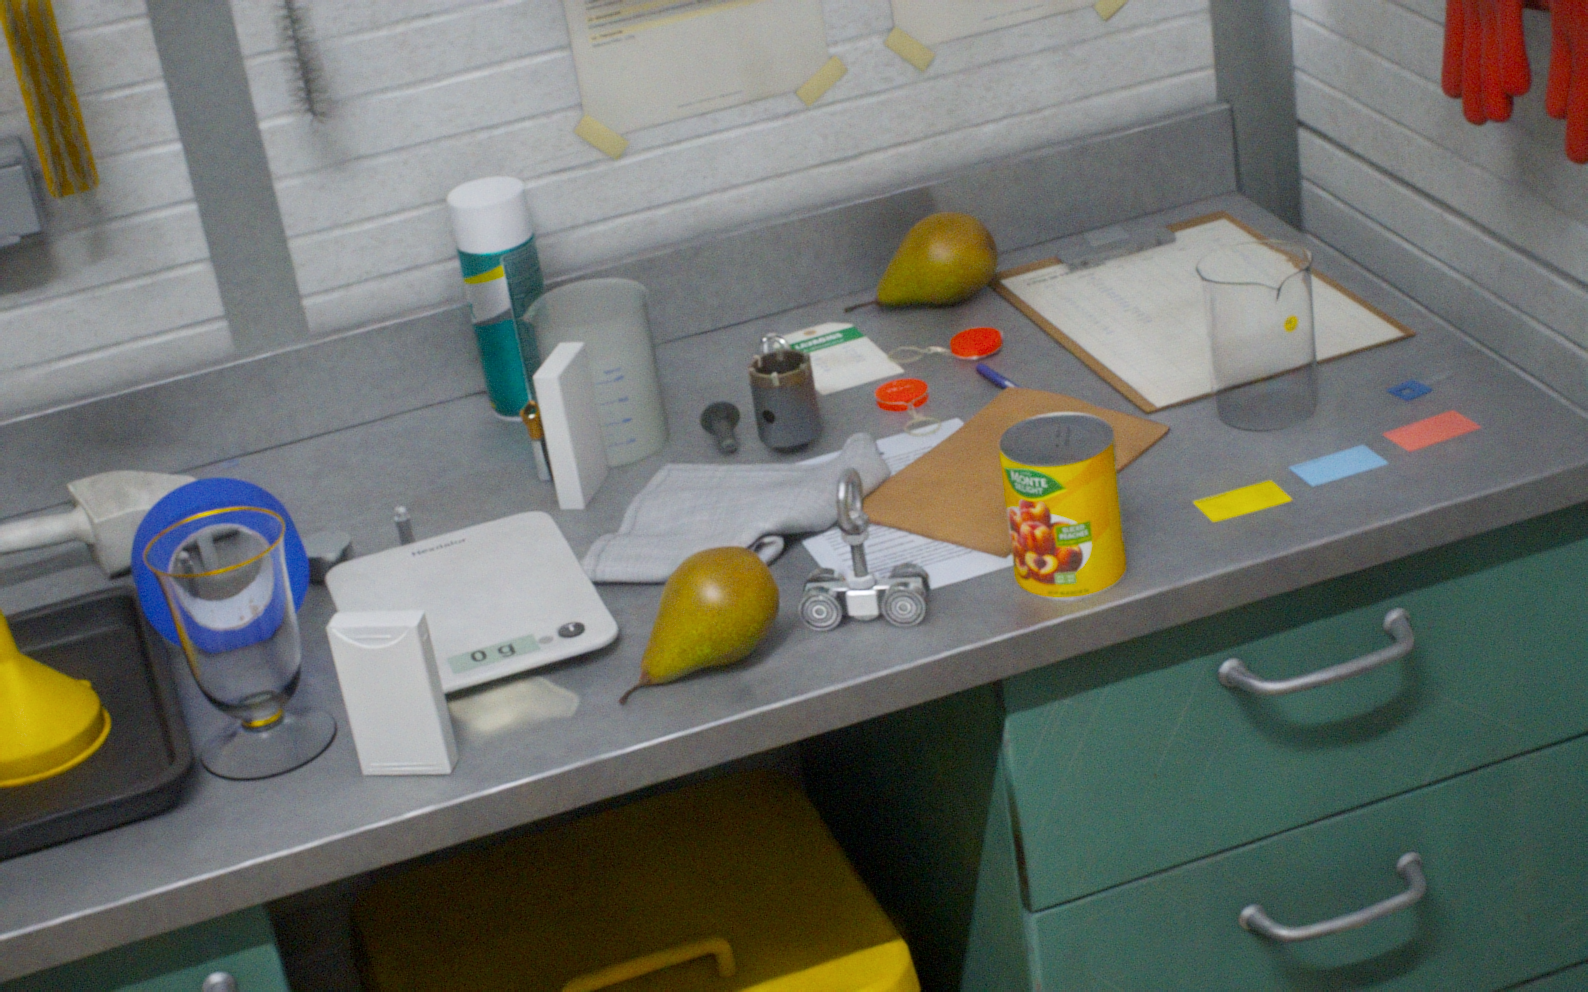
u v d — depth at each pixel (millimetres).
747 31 2256
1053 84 2365
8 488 2191
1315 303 2200
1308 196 2417
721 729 1775
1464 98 1881
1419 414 2013
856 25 2286
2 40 2072
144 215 2159
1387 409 2027
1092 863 1947
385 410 2267
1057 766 1903
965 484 2005
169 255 2177
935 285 2272
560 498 2069
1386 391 2053
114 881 1706
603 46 2222
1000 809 1944
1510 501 1907
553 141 2241
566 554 1969
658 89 2251
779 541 1946
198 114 2139
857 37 2291
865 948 2081
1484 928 2092
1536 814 2063
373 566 1995
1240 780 1961
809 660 1824
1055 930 1960
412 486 2147
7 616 1981
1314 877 2017
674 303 2312
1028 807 1909
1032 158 2366
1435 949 2084
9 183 2060
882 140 2334
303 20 2138
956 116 2348
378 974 2141
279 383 2229
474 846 2479
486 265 2164
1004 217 2380
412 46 2173
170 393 2203
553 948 2138
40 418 2177
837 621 1850
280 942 2454
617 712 1800
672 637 1799
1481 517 1904
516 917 2183
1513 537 1952
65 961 1690
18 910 1692
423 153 2211
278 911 2441
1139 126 2392
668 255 2294
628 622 1905
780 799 2279
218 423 2226
